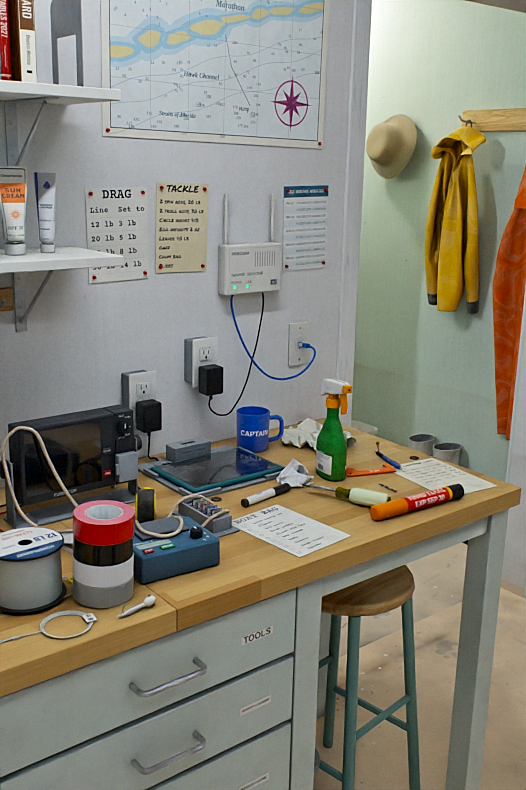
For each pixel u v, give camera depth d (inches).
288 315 87.02
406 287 165.74
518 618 122.21
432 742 95.41
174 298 77.99
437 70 152.67
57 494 64.45
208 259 79.40
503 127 142.98
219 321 81.74
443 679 107.21
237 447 80.57
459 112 150.25
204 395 82.53
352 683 74.93
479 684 78.15
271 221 82.23
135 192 73.09
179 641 54.40
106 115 69.93
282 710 62.03
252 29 76.88
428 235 151.28
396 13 158.09
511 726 98.47
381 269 170.24
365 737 95.97
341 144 86.51
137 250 74.42
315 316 89.39
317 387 91.80
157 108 72.68
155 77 71.94
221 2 74.32
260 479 73.80
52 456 63.47
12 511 63.13
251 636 58.36
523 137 141.01
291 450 82.21
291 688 62.12
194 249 78.08
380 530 64.62
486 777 90.12
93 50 68.15
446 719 99.44
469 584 76.64
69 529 62.08
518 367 122.96
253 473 73.84
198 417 82.65
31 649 47.87
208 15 73.80
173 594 54.32
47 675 47.69
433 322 161.69
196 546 56.99
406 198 162.55
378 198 168.16
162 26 71.33
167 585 55.46
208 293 80.23
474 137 142.61
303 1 79.70
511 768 91.56
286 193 83.34
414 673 82.07
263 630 58.97
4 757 48.11
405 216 163.38
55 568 52.26
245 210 80.83
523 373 122.44
